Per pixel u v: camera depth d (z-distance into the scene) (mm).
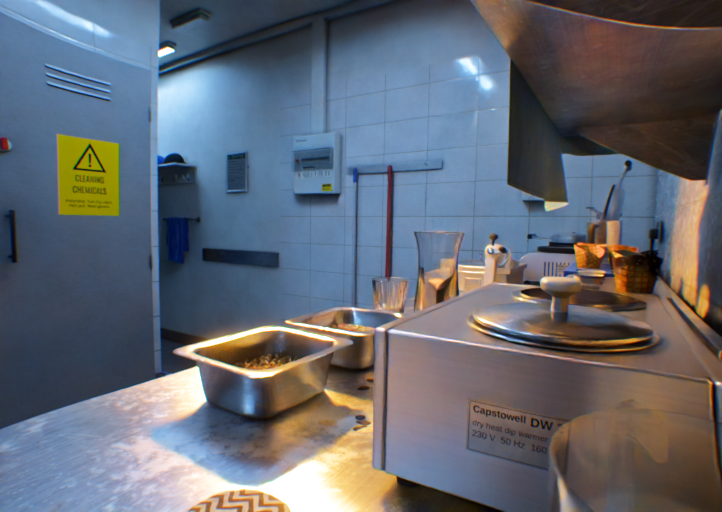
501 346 298
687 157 808
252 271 3429
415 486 353
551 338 299
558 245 1916
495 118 2353
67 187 1567
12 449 403
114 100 1697
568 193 2179
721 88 662
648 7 321
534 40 489
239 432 443
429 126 2561
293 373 482
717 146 827
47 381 1542
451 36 2456
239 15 2930
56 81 1518
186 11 2856
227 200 3538
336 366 657
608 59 534
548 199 945
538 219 2264
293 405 498
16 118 1430
